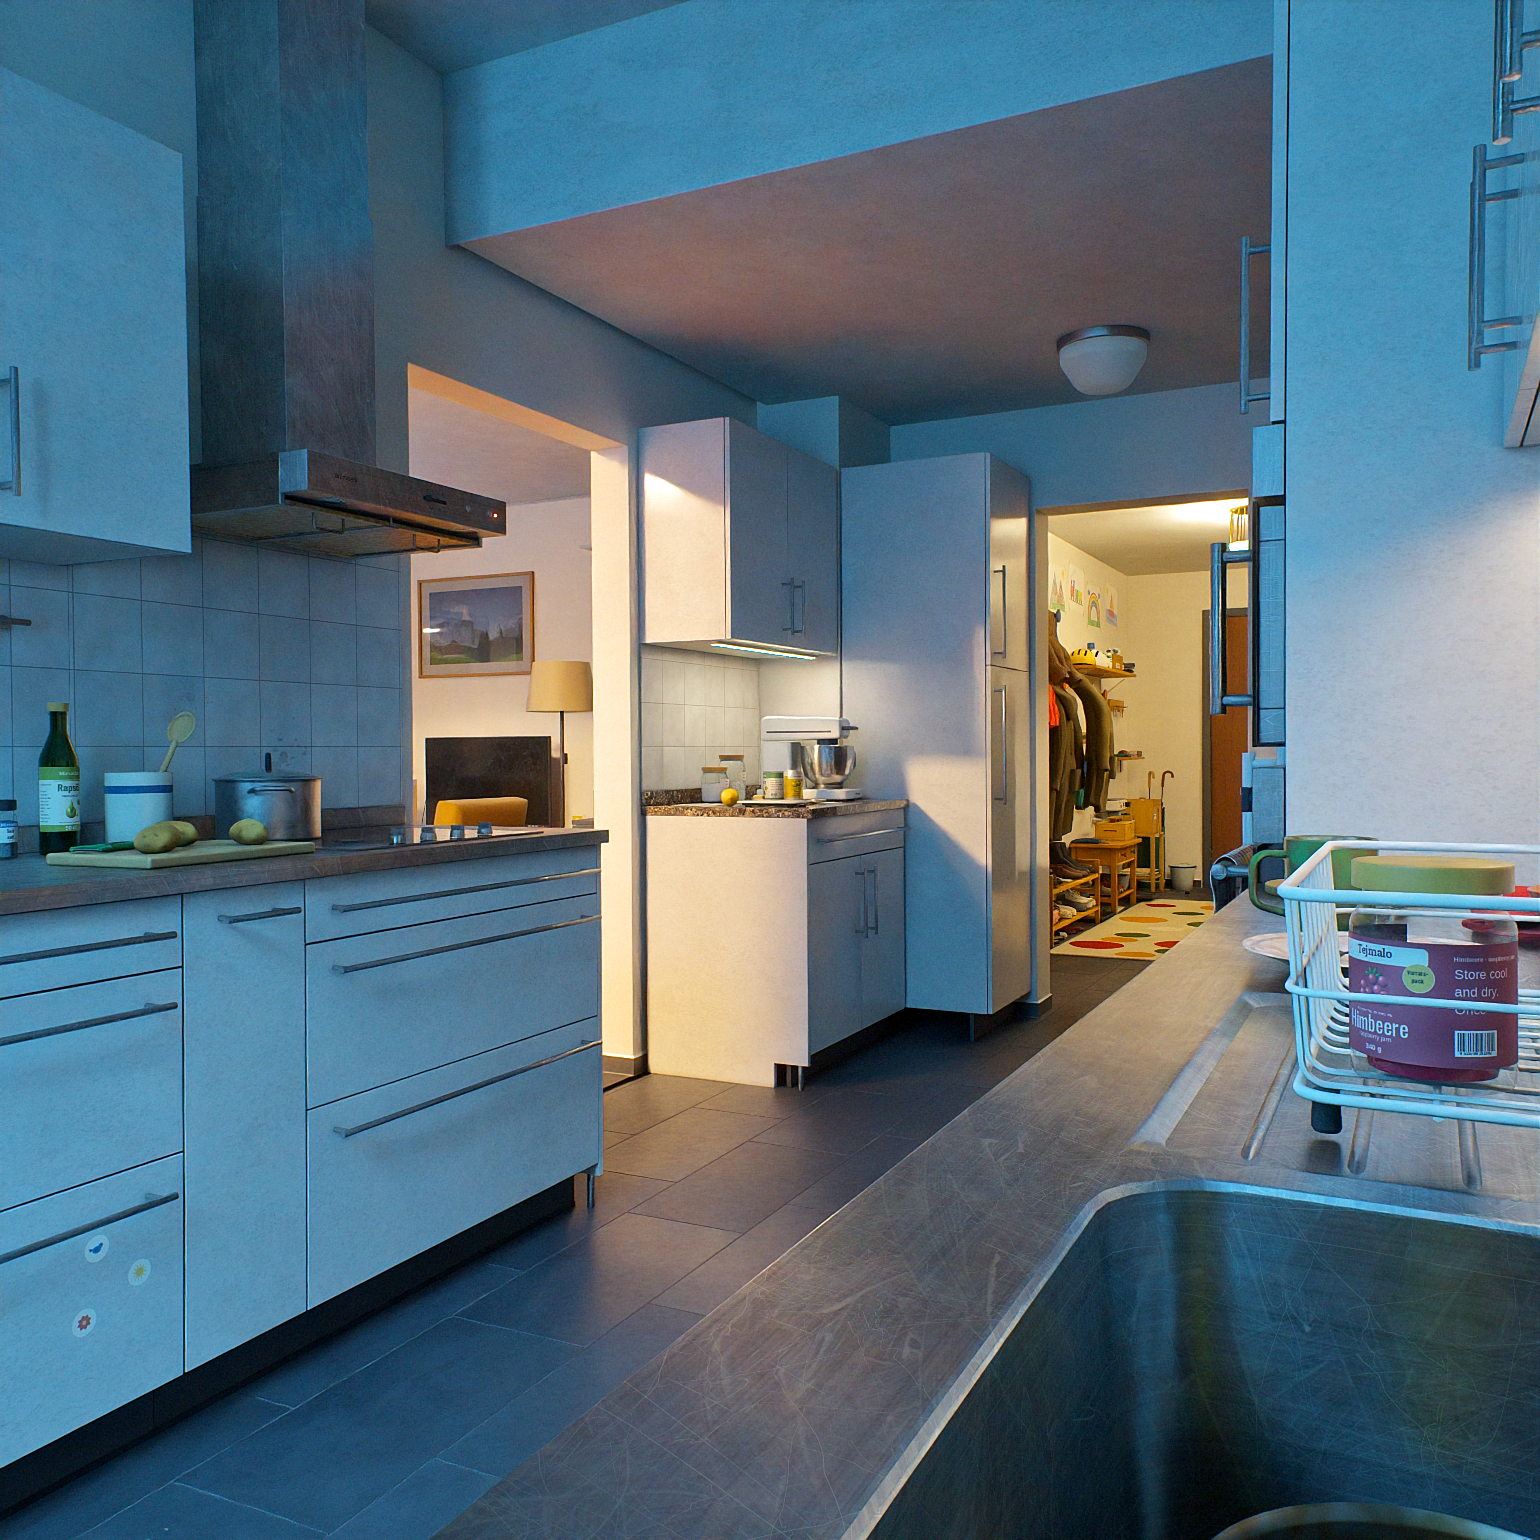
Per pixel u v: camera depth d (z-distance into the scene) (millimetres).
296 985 2276
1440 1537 493
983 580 4798
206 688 2845
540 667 6833
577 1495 325
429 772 9594
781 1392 375
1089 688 7733
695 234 3477
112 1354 1967
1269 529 1777
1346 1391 530
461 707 9760
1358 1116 668
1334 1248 534
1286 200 1754
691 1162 3457
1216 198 3287
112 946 1913
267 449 2758
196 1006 2094
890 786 4974
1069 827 7696
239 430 2794
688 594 4329
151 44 2749
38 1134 1861
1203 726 10148
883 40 2979
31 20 2519
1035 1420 440
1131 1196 552
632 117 3280
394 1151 2493
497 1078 2699
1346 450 1721
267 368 2754
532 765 9177
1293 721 1754
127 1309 1988
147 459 2324
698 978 4334
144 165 2325
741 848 4254
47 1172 1873
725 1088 4209
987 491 4789
